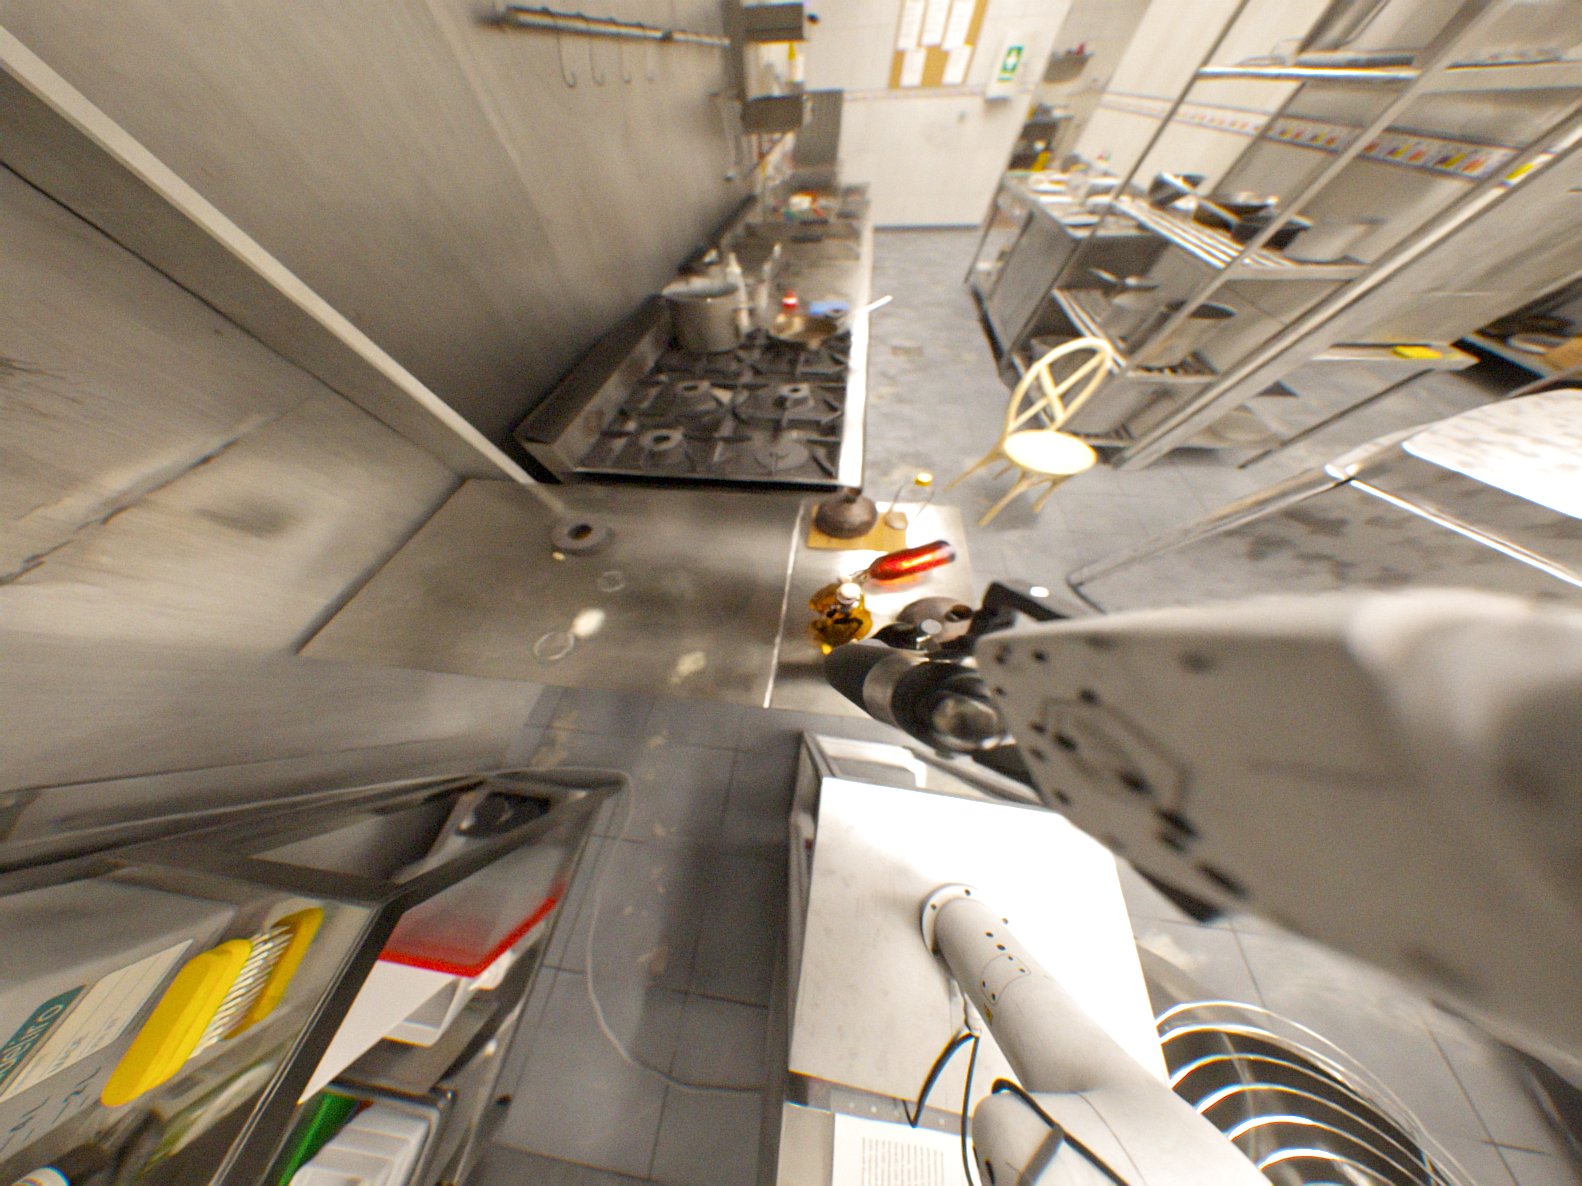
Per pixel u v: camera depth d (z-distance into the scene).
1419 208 1.067
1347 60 0.946
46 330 0.439
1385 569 0.809
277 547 0.654
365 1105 0.716
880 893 0.452
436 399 0.726
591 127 1.050
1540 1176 0.746
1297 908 0.066
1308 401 2.363
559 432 0.867
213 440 0.570
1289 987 0.906
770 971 0.951
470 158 0.739
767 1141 0.515
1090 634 0.094
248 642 0.636
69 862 0.484
